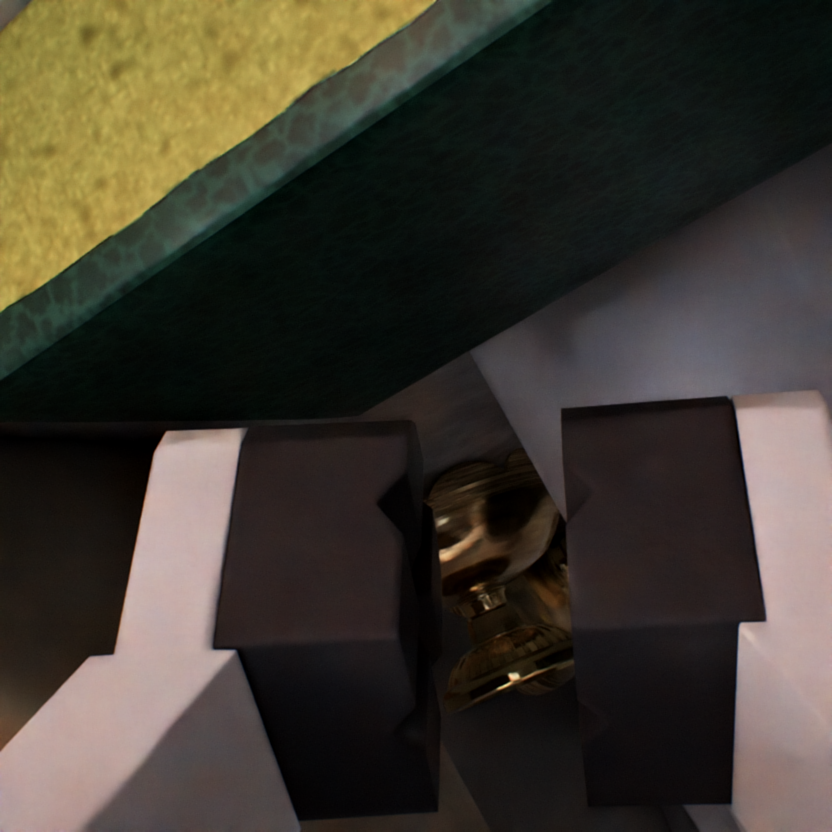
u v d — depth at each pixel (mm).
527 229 125
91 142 106
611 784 87
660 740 84
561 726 834
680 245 171
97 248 106
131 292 105
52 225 108
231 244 103
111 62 105
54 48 107
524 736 802
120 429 216
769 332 169
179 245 102
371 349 140
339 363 140
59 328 108
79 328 108
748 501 81
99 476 202
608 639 77
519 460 348
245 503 85
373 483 85
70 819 71
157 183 103
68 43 107
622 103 107
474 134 102
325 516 83
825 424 83
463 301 137
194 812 79
